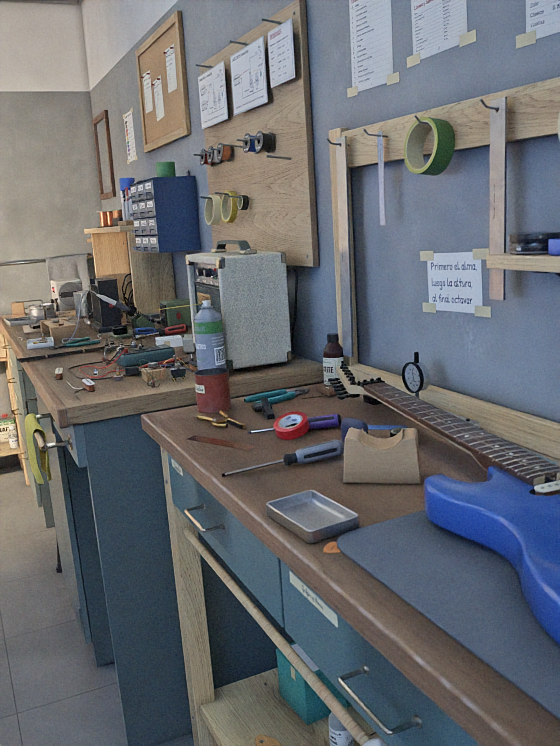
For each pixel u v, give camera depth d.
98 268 3.349
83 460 1.498
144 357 1.846
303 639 0.903
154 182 2.310
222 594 1.707
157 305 2.751
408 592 0.698
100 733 1.752
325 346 1.549
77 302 2.908
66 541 2.035
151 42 2.538
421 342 1.349
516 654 0.588
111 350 2.104
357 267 1.519
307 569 0.782
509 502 0.769
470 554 0.767
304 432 1.218
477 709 0.530
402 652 0.618
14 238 3.650
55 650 2.122
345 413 1.356
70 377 1.753
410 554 0.776
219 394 1.414
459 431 0.979
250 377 1.627
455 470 1.026
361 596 0.703
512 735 0.499
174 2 2.304
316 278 1.697
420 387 1.261
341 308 1.512
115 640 1.604
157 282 2.734
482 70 1.088
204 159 2.104
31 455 1.661
